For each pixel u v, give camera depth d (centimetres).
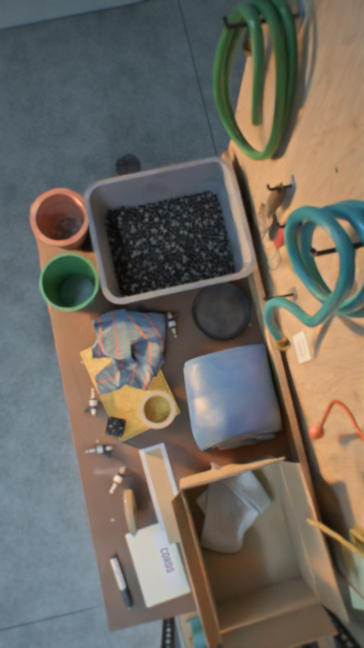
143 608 142.0
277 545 144.0
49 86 258.9
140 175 145.1
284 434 149.2
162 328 151.8
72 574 224.2
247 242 142.3
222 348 152.9
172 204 159.3
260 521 144.9
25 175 251.7
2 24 260.0
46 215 150.8
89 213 143.3
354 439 103.8
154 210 159.0
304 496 118.1
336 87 77.5
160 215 156.8
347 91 74.2
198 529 144.8
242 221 143.2
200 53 262.1
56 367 237.7
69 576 224.0
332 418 115.5
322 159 88.9
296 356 135.1
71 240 143.7
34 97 258.0
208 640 111.9
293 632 116.2
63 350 152.6
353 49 69.9
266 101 113.3
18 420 234.0
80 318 154.1
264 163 125.6
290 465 122.0
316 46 81.4
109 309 154.5
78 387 151.0
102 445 147.2
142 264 155.0
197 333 153.6
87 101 257.8
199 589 117.1
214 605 133.5
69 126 255.7
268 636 117.1
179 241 156.9
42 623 221.1
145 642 220.2
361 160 74.5
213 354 144.0
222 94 113.5
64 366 151.9
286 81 90.1
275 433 146.0
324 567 116.6
